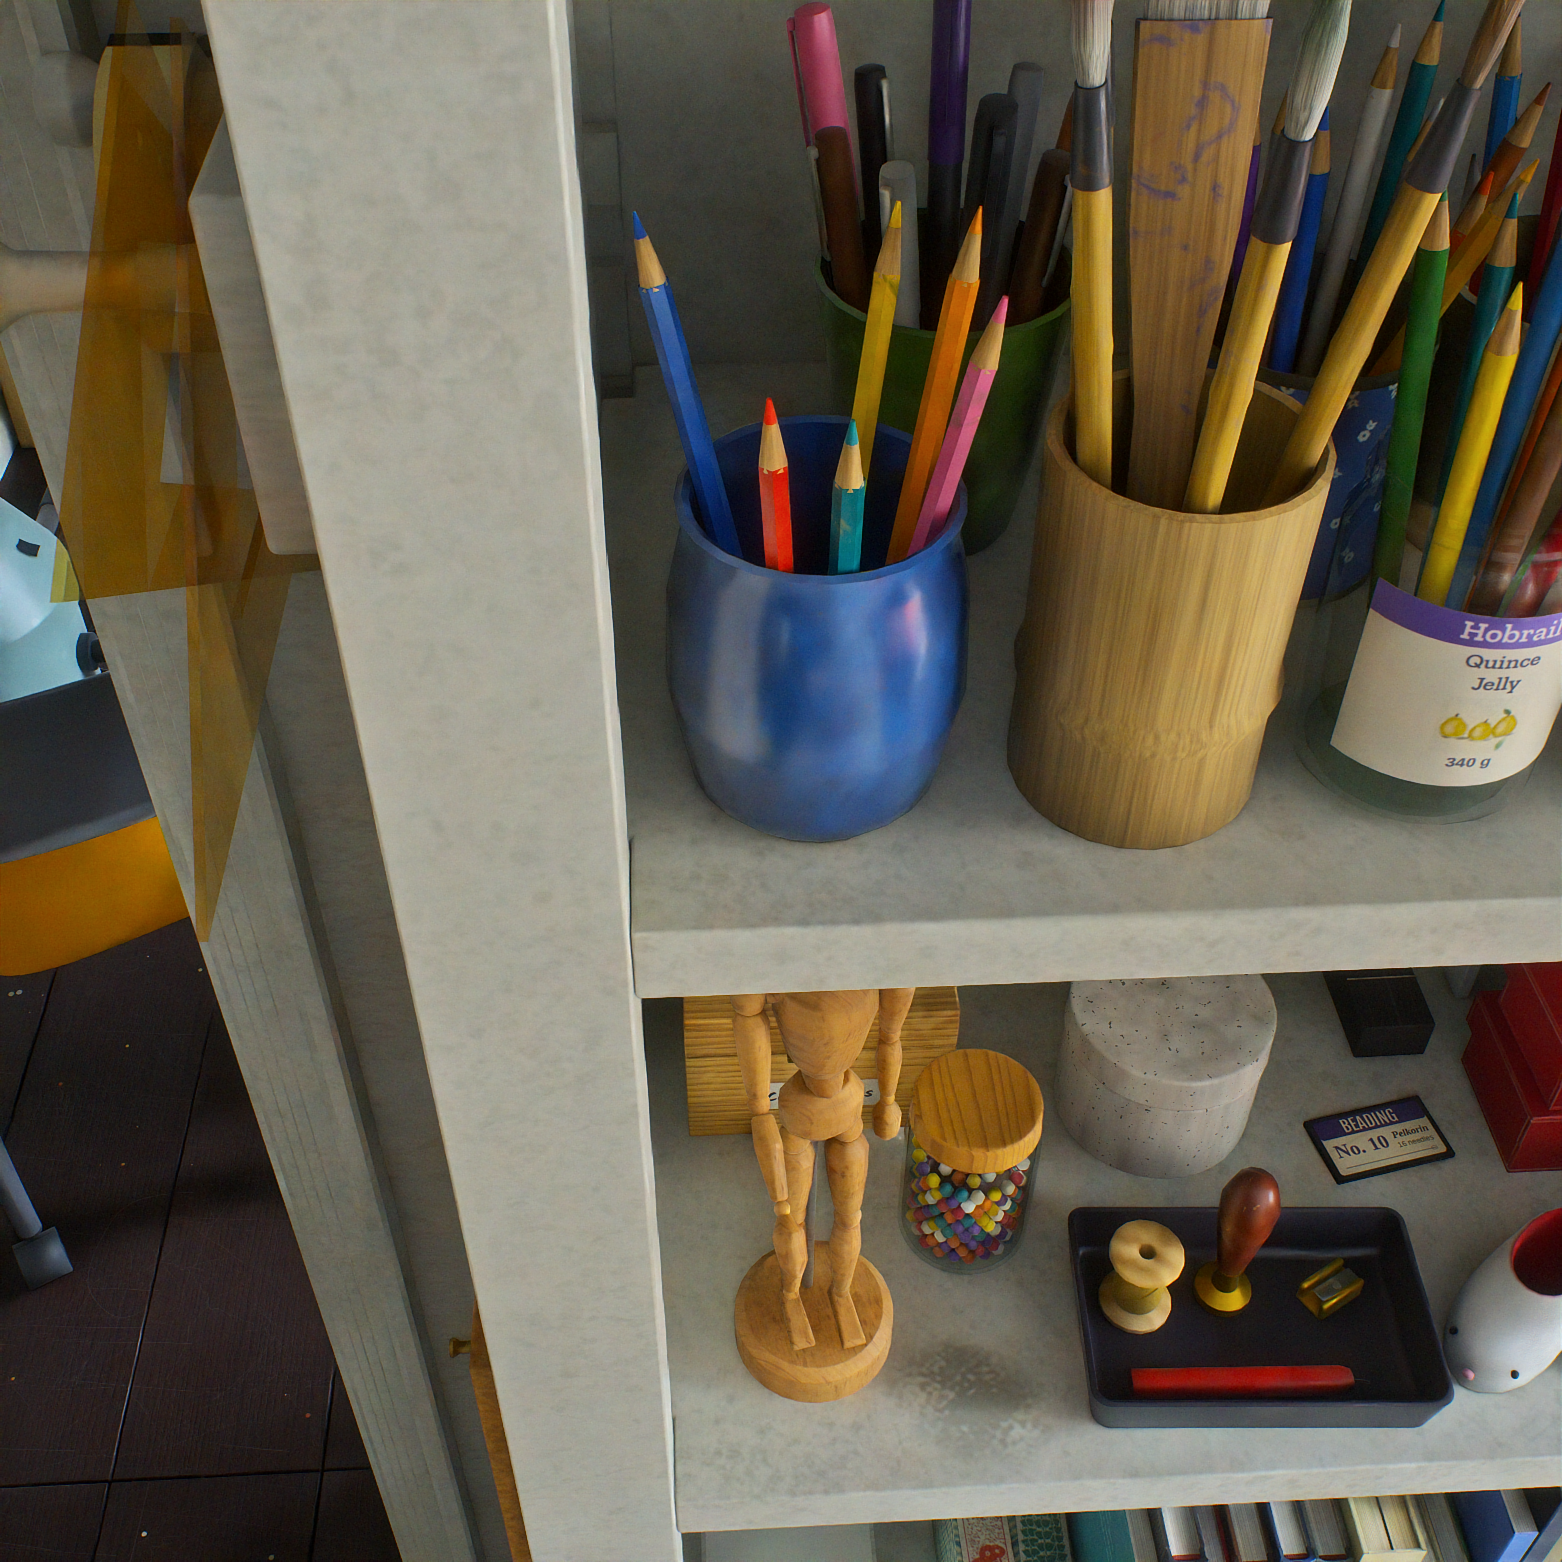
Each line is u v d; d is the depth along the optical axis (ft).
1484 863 1.690
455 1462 3.924
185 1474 6.003
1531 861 1.692
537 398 1.211
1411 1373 2.537
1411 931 1.676
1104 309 1.384
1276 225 1.241
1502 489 1.652
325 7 1.027
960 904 1.650
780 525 1.438
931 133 1.889
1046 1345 2.587
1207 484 1.426
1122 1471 2.452
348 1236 3.251
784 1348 2.502
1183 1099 2.641
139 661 2.331
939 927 1.636
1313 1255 2.681
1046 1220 2.736
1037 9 2.043
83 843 5.829
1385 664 1.610
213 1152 6.924
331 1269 3.347
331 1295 3.422
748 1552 3.564
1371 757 1.676
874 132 1.855
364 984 2.868
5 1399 6.194
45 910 6.026
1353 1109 2.887
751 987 1.679
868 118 1.847
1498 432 1.620
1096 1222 2.650
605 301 2.184
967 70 1.855
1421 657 1.582
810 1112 2.176
